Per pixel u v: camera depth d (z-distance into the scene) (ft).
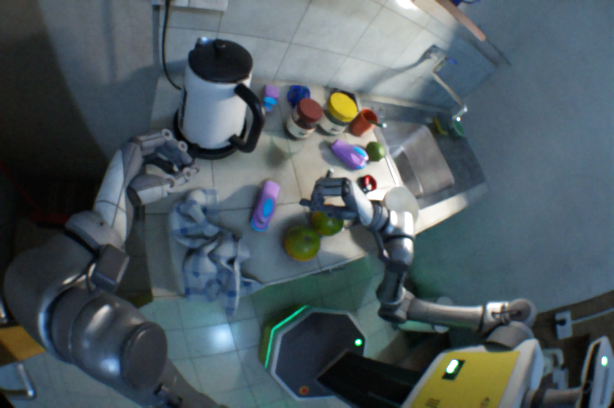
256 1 1.581
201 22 1.584
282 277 1.407
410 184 3.382
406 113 3.310
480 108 3.766
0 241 1.153
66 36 1.093
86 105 1.775
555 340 1.448
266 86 2.116
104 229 0.437
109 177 0.544
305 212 1.768
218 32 1.723
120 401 1.156
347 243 1.764
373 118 2.484
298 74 2.459
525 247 2.704
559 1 1.903
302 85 2.595
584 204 1.837
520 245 2.803
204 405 0.368
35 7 0.718
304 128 1.955
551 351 1.114
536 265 2.417
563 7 1.928
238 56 1.281
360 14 1.931
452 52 2.700
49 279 0.209
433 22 2.163
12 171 1.842
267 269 1.398
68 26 1.041
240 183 1.666
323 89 2.723
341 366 2.387
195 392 0.377
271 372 2.209
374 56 2.488
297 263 1.508
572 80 2.068
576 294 1.515
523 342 0.766
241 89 1.241
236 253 1.214
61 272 0.248
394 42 2.348
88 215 0.426
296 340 2.655
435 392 0.847
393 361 3.503
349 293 4.228
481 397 0.561
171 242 1.214
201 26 1.616
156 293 0.990
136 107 2.125
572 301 1.531
